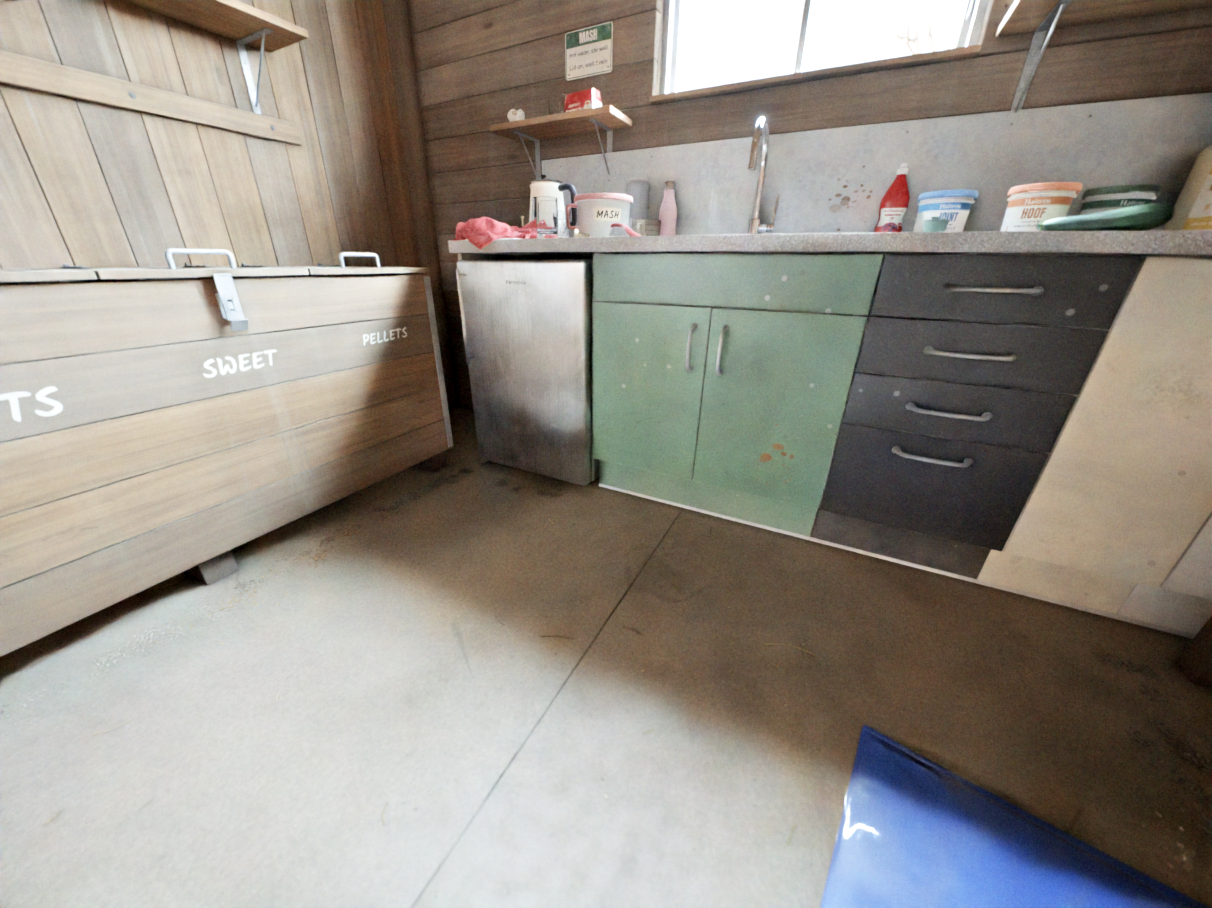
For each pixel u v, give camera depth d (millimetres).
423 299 1598
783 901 608
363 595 1169
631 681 936
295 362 1252
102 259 1280
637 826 691
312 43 1636
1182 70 1046
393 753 791
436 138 2106
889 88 1308
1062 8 1011
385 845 663
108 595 991
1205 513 913
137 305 938
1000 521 1100
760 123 1300
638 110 1652
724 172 1591
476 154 2037
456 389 2680
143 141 1303
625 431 1535
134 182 1305
